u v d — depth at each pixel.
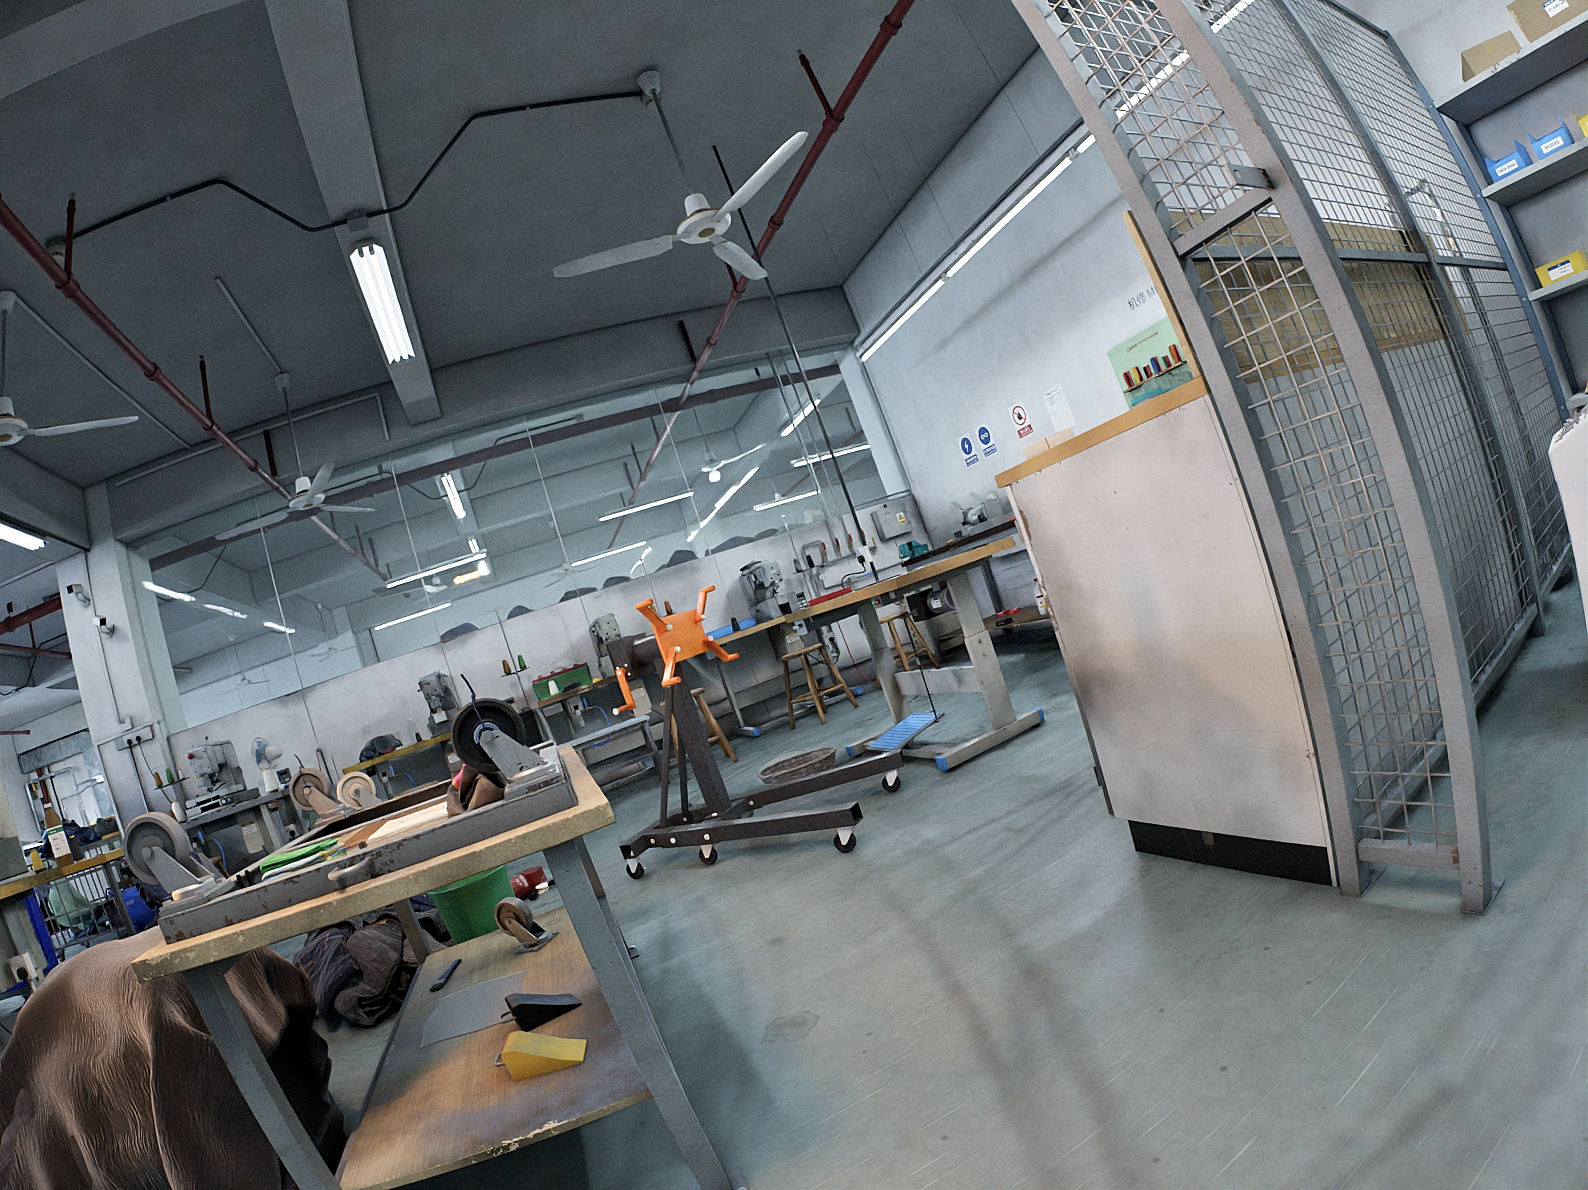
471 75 2.652
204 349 3.611
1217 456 1.053
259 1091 0.684
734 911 2.035
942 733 3.374
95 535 4.227
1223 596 1.123
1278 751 1.090
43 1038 0.765
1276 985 0.872
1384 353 1.299
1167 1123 0.721
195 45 1.749
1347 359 0.783
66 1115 0.685
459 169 3.252
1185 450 1.108
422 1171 0.759
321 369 4.532
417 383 4.572
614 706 5.587
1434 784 1.132
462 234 3.813
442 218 3.587
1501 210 1.826
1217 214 0.884
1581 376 1.779
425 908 2.468
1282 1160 0.574
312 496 4.208
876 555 6.480
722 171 3.870
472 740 0.914
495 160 3.303
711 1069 1.229
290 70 1.808
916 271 5.533
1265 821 1.146
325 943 2.026
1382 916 0.881
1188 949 1.068
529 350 5.560
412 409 4.922
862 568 6.419
